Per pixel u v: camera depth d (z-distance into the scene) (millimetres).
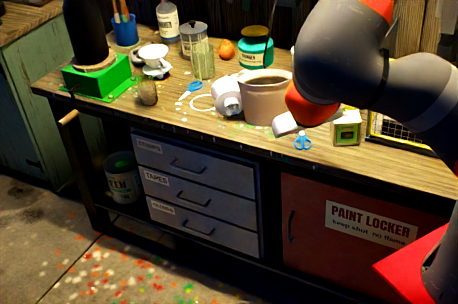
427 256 1264
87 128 3043
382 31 892
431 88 900
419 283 1245
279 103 1752
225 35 2362
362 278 1940
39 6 2634
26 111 2619
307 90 1093
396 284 1249
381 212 1705
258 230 2100
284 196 1886
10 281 2474
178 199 2106
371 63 883
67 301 2358
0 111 2690
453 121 916
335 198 1769
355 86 886
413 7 1883
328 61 871
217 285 2358
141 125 2038
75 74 2006
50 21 2611
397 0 1896
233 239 2160
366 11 870
